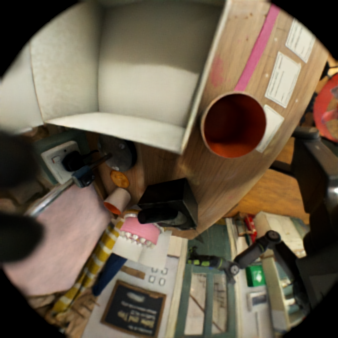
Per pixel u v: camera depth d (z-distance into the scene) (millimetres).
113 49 90
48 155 114
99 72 117
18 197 112
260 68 80
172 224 261
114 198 278
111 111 167
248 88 105
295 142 277
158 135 92
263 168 180
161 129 117
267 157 163
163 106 151
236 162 189
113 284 661
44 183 201
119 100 152
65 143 157
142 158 232
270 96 99
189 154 202
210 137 169
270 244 303
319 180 137
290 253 203
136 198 349
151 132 96
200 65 100
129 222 296
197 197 278
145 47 90
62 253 174
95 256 419
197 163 211
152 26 66
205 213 323
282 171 406
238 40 63
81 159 180
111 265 611
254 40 56
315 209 136
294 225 1208
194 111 52
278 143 139
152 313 500
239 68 90
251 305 508
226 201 267
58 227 174
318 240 93
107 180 324
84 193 279
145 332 322
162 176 254
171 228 465
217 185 237
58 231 173
